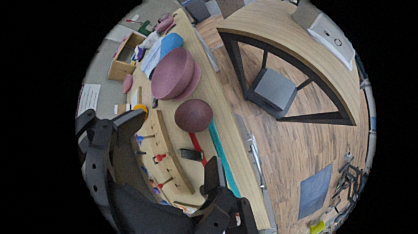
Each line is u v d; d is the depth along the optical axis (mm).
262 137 882
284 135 816
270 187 881
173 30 202
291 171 803
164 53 145
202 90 176
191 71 140
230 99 943
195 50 175
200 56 172
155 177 266
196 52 175
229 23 111
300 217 704
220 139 173
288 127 798
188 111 121
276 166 855
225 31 128
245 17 99
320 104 649
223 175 79
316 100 664
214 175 72
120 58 212
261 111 866
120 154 245
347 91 53
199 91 178
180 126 135
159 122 196
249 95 745
